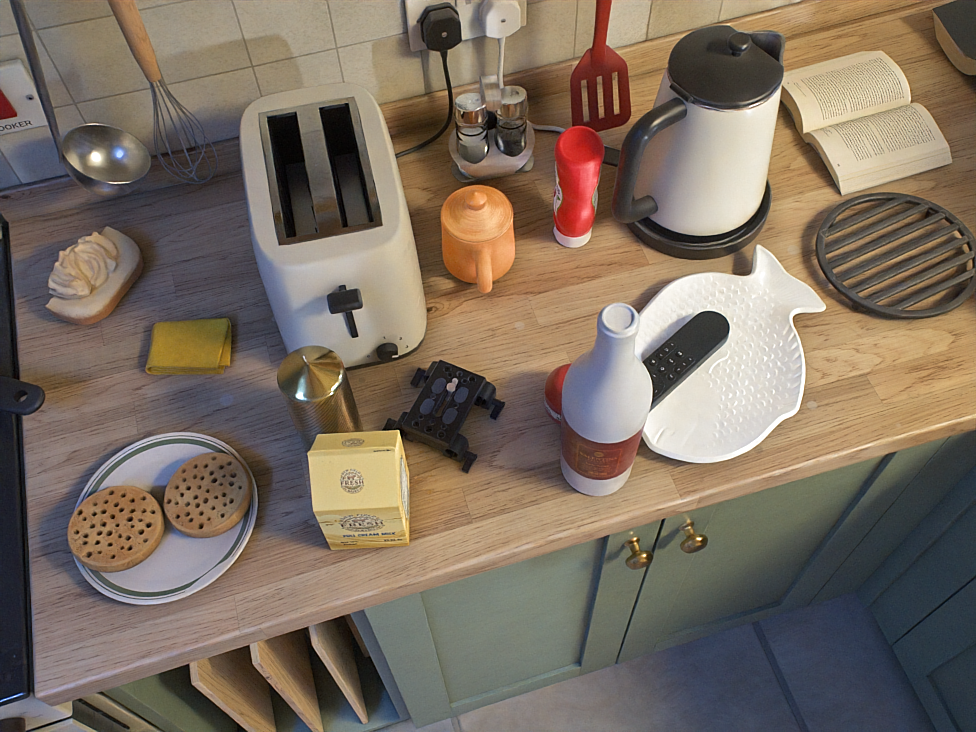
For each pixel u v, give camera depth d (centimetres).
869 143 121.7
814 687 178.7
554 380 101.8
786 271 115.0
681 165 106.9
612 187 122.5
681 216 112.2
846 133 122.5
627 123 128.0
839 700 177.4
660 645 167.0
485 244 108.3
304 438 100.3
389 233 95.6
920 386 106.5
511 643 141.4
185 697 137.5
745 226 115.6
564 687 179.6
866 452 104.0
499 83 123.7
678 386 106.3
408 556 98.2
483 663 146.0
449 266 114.1
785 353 107.2
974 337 109.5
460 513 100.4
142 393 109.1
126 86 111.4
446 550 98.4
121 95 112.2
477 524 99.7
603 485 98.1
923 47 133.1
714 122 101.2
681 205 111.0
